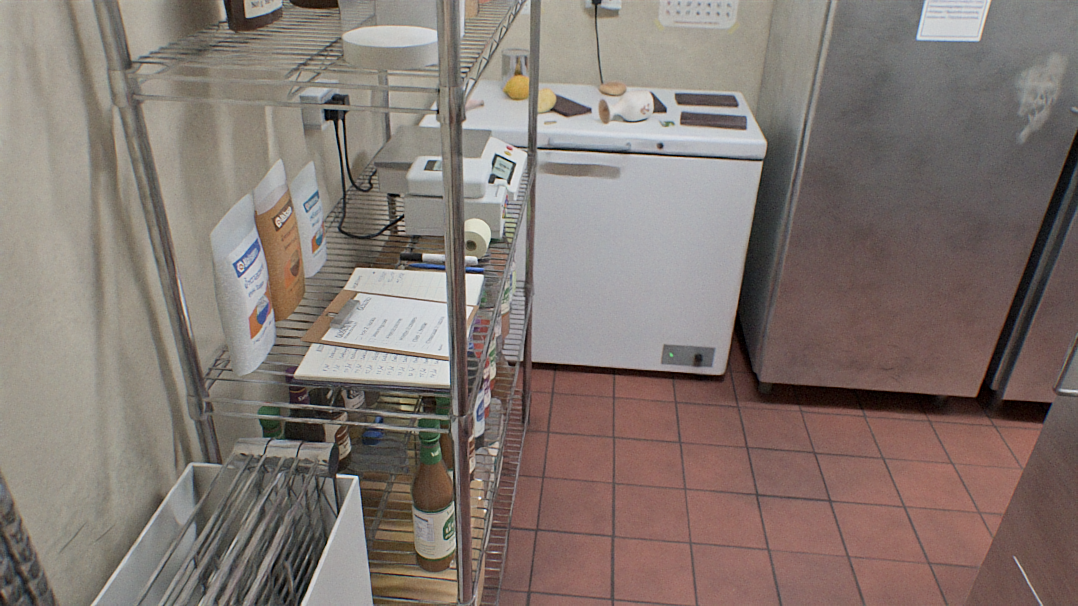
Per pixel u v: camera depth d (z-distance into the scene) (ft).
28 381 2.699
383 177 5.579
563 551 6.616
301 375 3.726
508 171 5.763
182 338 3.472
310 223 4.509
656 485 7.327
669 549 6.664
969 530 6.937
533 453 7.668
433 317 4.180
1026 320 7.668
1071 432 3.496
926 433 8.083
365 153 6.449
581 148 7.355
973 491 7.364
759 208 8.604
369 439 5.710
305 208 4.458
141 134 3.024
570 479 7.367
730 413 8.288
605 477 7.403
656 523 6.916
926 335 7.745
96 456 3.109
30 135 2.631
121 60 2.879
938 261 7.349
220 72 3.911
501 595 6.214
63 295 2.850
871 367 7.982
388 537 4.898
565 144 7.350
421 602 4.193
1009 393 7.989
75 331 2.931
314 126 5.039
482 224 4.916
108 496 3.207
